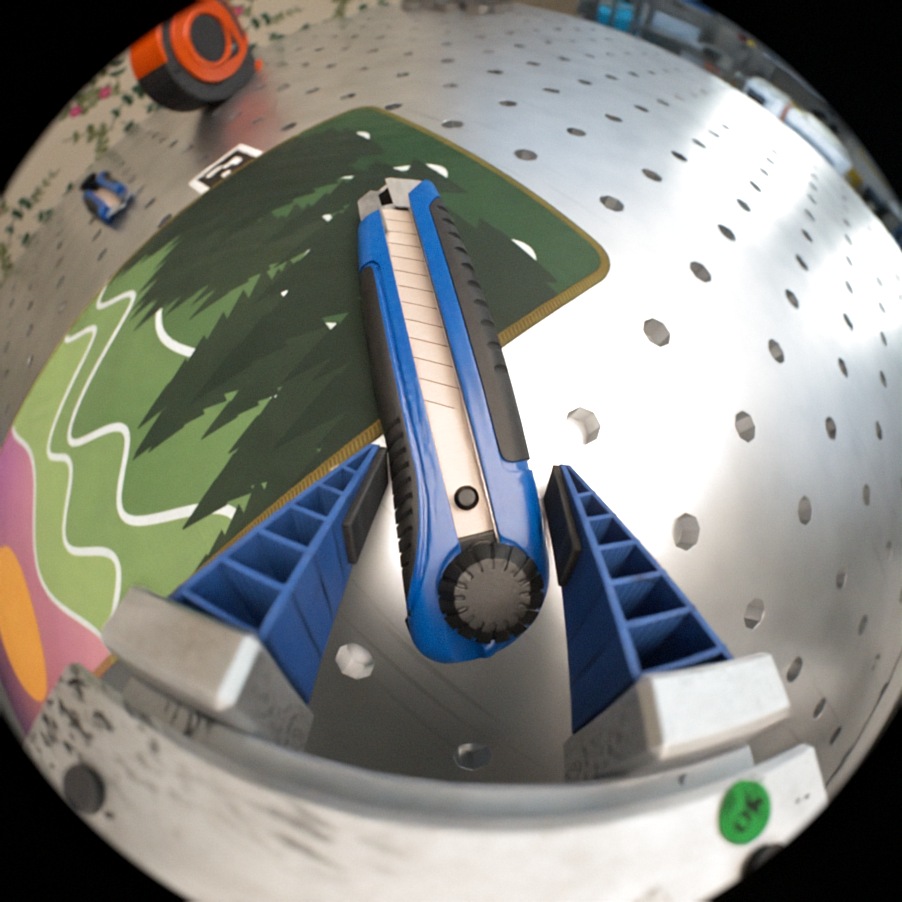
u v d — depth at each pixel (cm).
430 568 8.7
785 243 12.6
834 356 11.1
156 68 9.1
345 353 11.4
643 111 15.7
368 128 14.4
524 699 9.2
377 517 10.5
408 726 9.2
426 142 13.8
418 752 8.9
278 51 21.9
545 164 13.3
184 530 10.4
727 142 14.9
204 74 13.5
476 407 9.3
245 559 5.6
